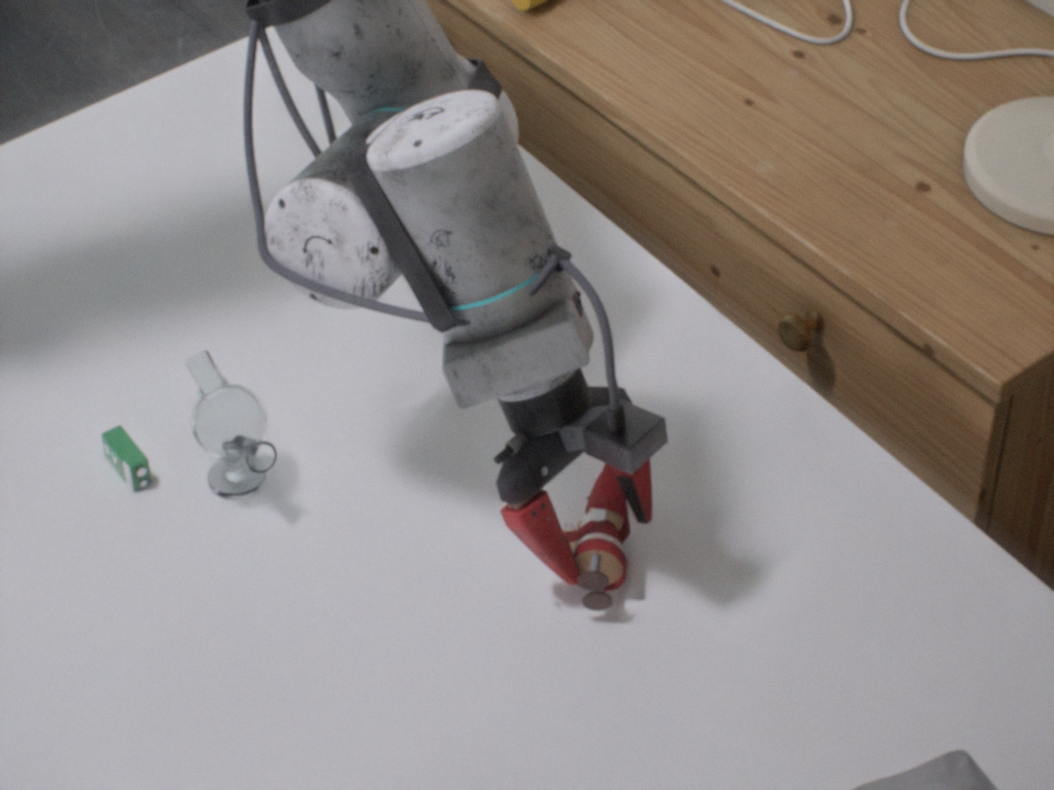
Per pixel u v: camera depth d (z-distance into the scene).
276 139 2.137
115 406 1.905
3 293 1.999
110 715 1.690
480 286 1.632
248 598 1.765
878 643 1.732
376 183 1.625
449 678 1.712
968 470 1.955
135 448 1.835
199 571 1.784
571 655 1.726
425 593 1.768
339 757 1.664
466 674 1.715
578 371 1.705
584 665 1.720
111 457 1.849
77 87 3.427
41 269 2.019
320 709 1.693
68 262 2.025
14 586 1.774
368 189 1.631
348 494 1.837
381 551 1.797
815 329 2.027
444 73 1.742
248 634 1.741
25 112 3.389
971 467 1.950
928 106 2.096
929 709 1.689
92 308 1.985
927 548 1.795
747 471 1.851
